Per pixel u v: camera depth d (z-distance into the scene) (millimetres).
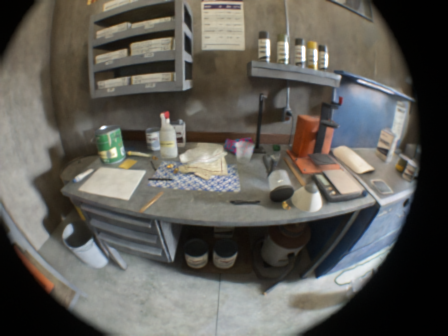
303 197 546
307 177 730
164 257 746
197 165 830
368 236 519
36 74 934
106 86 823
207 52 995
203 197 650
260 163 895
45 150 1163
